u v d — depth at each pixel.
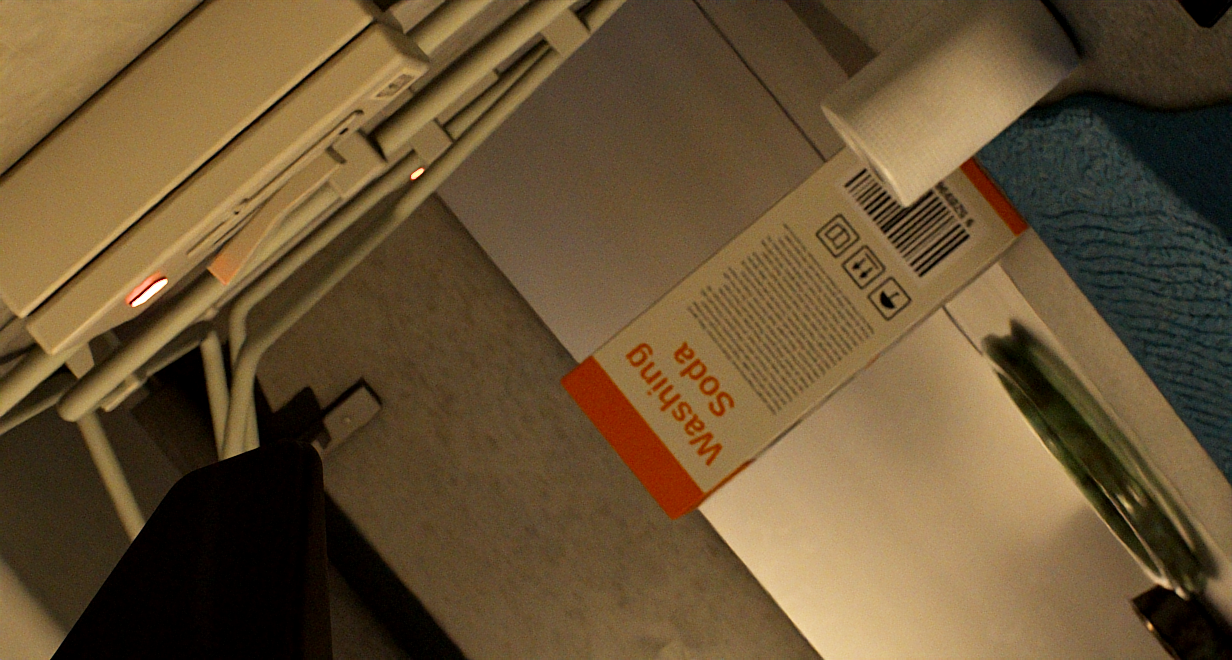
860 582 2.079
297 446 0.174
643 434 1.216
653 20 2.035
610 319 2.055
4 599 0.857
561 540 2.084
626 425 1.217
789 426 1.227
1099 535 2.081
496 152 2.041
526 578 2.086
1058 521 2.079
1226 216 0.735
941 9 0.781
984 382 2.067
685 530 2.086
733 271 1.216
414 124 0.713
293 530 0.170
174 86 0.433
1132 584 2.086
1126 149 0.802
